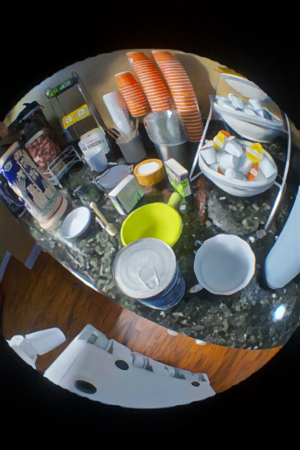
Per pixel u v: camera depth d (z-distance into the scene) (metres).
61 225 0.527
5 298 1.662
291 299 0.172
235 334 0.196
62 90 0.396
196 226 0.355
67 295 1.387
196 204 0.390
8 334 1.143
